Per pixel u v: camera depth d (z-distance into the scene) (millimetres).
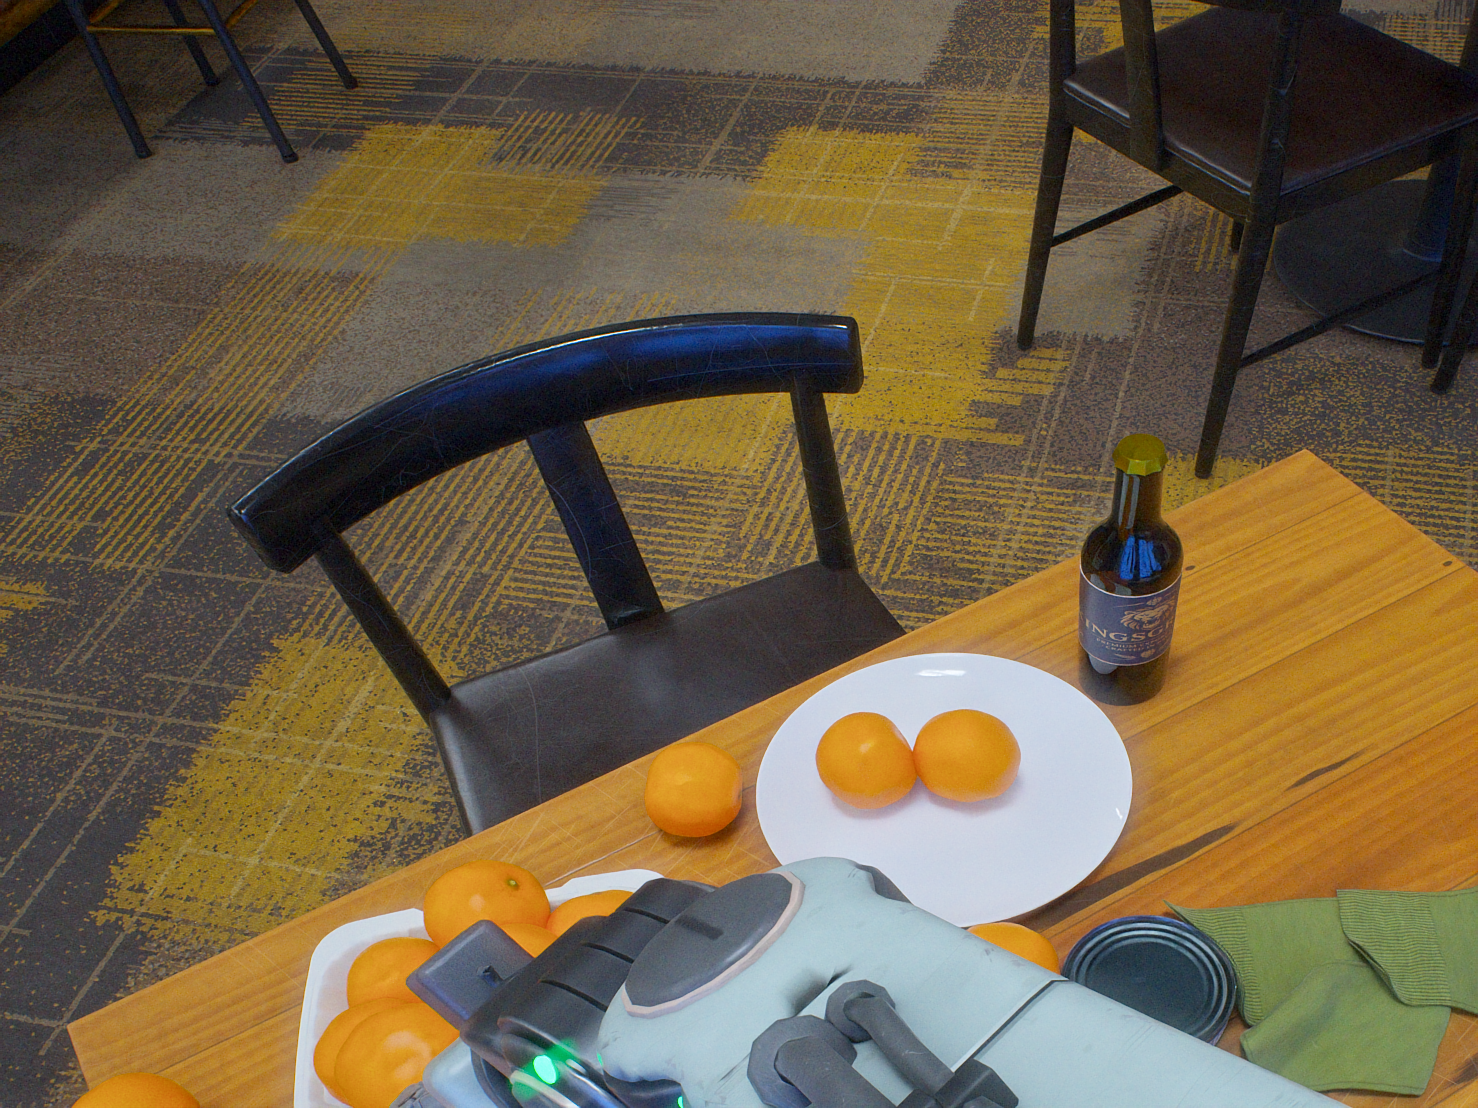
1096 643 781
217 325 2347
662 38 2872
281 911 1635
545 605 1912
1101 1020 147
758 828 789
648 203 2503
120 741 1805
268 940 761
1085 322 2228
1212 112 1731
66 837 1716
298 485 998
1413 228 2240
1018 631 868
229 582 1972
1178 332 2200
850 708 826
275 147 2689
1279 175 1614
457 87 2794
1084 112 1819
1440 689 823
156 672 1875
